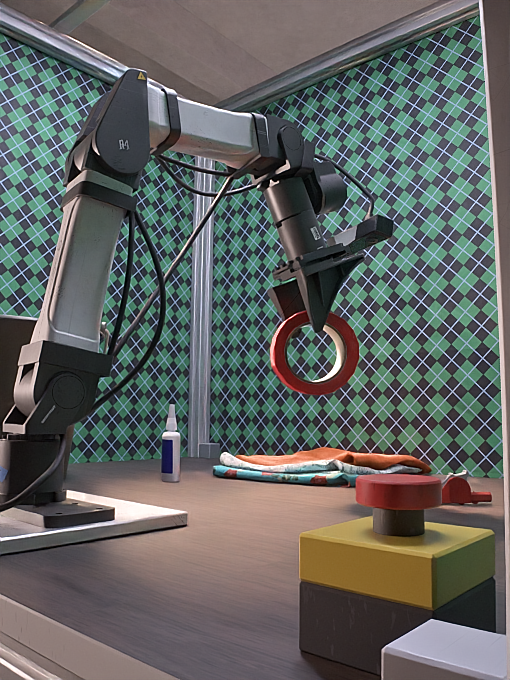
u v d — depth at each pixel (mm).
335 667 248
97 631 286
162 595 348
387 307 1206
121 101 617
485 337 1065
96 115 664
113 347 590
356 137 1299
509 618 155
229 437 1463
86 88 1350
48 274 1246
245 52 4095
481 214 1093
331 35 3911
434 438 1111
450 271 1123
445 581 233
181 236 1542
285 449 1344
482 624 259
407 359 1165
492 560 273
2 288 1166
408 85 1223
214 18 3750
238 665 250
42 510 504
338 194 837
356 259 799
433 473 1105
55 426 548
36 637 310
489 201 1085
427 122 1186
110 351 589
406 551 237
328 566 259
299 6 3626
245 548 477
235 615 314
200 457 1470
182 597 345
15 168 1204
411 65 1223
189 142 702
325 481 901
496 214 169
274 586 370
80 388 566
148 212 1464
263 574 398
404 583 235
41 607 320
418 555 233
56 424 548
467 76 1136
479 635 189
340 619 252
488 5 176
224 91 4087
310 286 767
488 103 174
